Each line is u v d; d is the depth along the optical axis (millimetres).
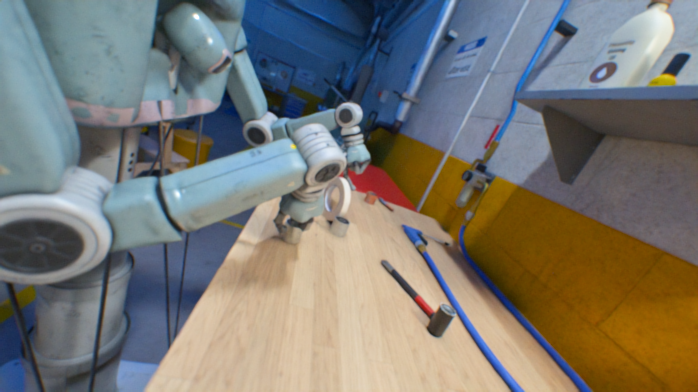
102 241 256
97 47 259
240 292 397
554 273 662
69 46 250
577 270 616
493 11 1395
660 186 527
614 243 567
